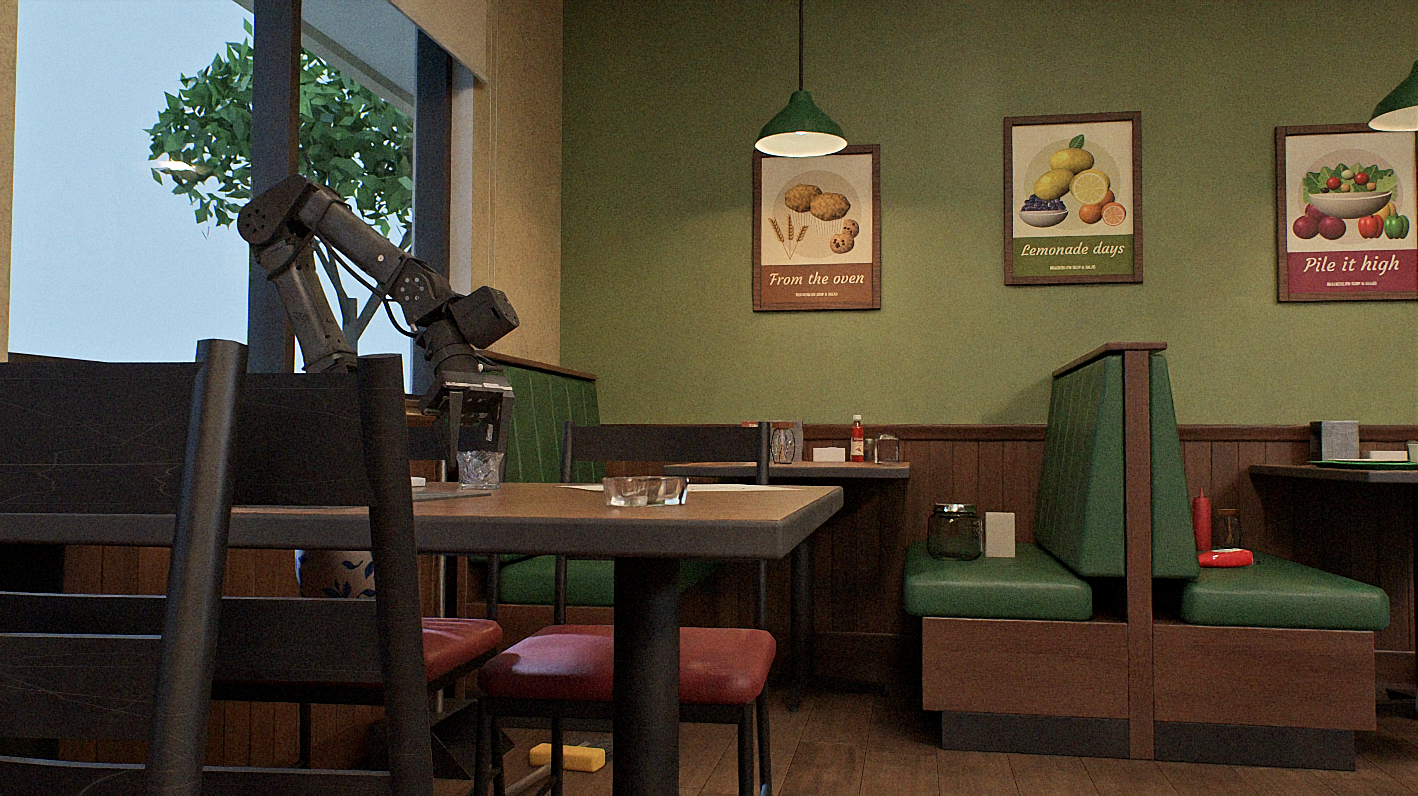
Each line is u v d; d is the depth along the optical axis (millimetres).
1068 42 4095
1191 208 3996
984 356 4099
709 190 4306
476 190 3553
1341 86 3926
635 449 2050
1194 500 3706
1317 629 2796
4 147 1713
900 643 4101
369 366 523
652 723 1230
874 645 4117
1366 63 3915
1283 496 3898
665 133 4346
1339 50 3933
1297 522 3887
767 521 874
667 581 1245
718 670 1588
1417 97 3218
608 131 4387
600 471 4217
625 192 4364
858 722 3222
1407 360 3852
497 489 1435
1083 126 4068
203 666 445
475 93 3548
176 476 468
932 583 2969
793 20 4277
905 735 3081
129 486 470
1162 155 4021
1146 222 4020
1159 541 2870
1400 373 3854
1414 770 2779
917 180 4169
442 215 3482
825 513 1282
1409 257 3860
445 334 1493
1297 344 3915
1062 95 4091
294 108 2641
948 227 4142
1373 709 2763
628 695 1235
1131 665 2865
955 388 4113
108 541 970
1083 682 2884
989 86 4138
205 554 452
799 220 4235
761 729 1947
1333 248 3904
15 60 1735
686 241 4313
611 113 4388
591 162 4394
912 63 4191
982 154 4132
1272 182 3952
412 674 549
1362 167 3899
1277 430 3897
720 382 4267
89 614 566
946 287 4134
